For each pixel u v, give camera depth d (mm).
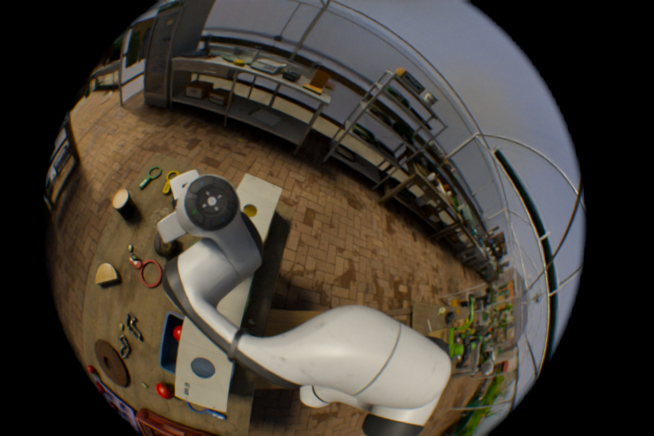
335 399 266
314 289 1539
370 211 2449
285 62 1521
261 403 815
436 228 2971
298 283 1494
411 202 2772
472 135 1703
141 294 339
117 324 219
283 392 949
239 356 128
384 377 103
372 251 2118
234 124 1964
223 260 211
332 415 941
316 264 1665
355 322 148
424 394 83
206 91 1525
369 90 1715
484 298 711
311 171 2217
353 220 2188
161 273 411
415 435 60
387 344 124
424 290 2356
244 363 124
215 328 146
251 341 142
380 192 2842
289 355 129
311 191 2057
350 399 232
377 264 2058
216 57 1113
